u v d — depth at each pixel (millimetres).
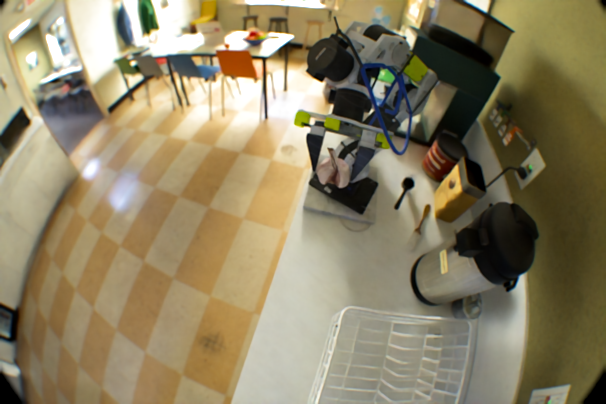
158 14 2285
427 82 363
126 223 1421
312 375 361
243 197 1667
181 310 1132
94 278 1100
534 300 259
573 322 109
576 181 206
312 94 2596
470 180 520
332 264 520
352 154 489
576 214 197
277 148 1994
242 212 1592
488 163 585
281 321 432
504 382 197
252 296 1252
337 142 772
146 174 1719
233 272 1330
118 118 2215
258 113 2291
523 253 221
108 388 616
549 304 205
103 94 2029
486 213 299
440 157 636
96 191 1549
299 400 322
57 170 1268
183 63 1660
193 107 2329
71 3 736
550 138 302
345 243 555
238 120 2204
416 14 1677
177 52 1731
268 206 1639
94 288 1055
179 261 1322
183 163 1821
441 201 592
